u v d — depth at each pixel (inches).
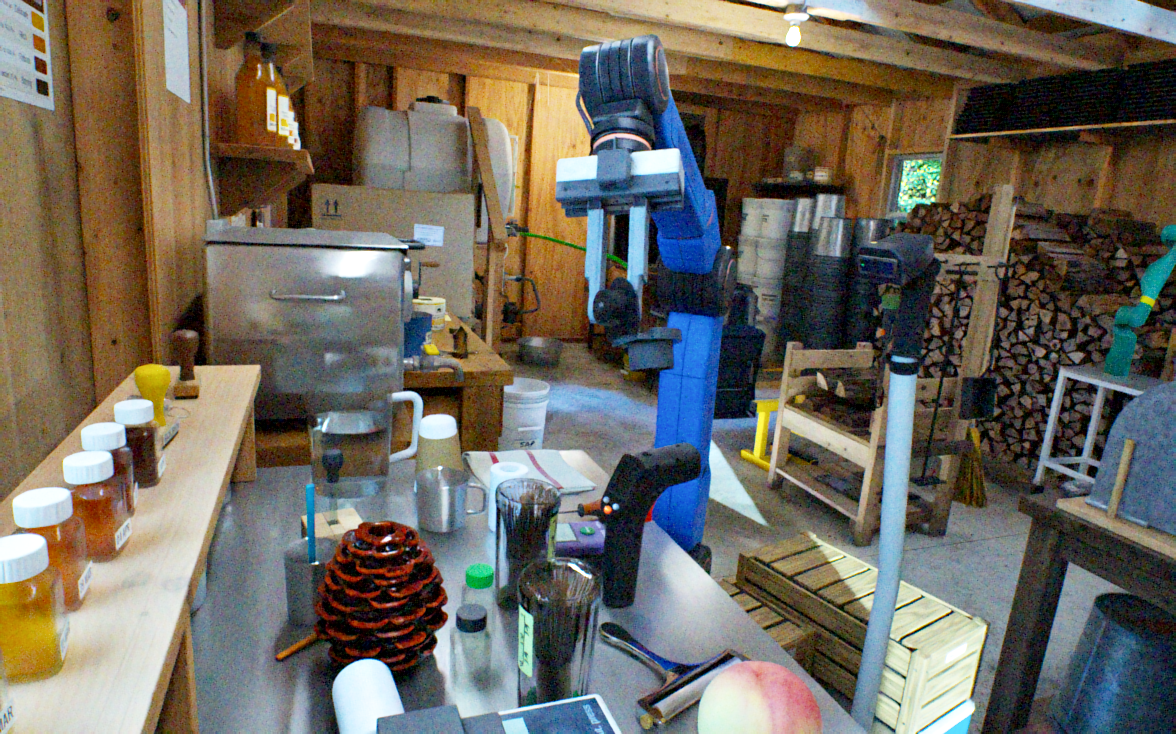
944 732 57.80
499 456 40.29
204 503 19.92
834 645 60.80
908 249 40.31
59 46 34.13
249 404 29.94
